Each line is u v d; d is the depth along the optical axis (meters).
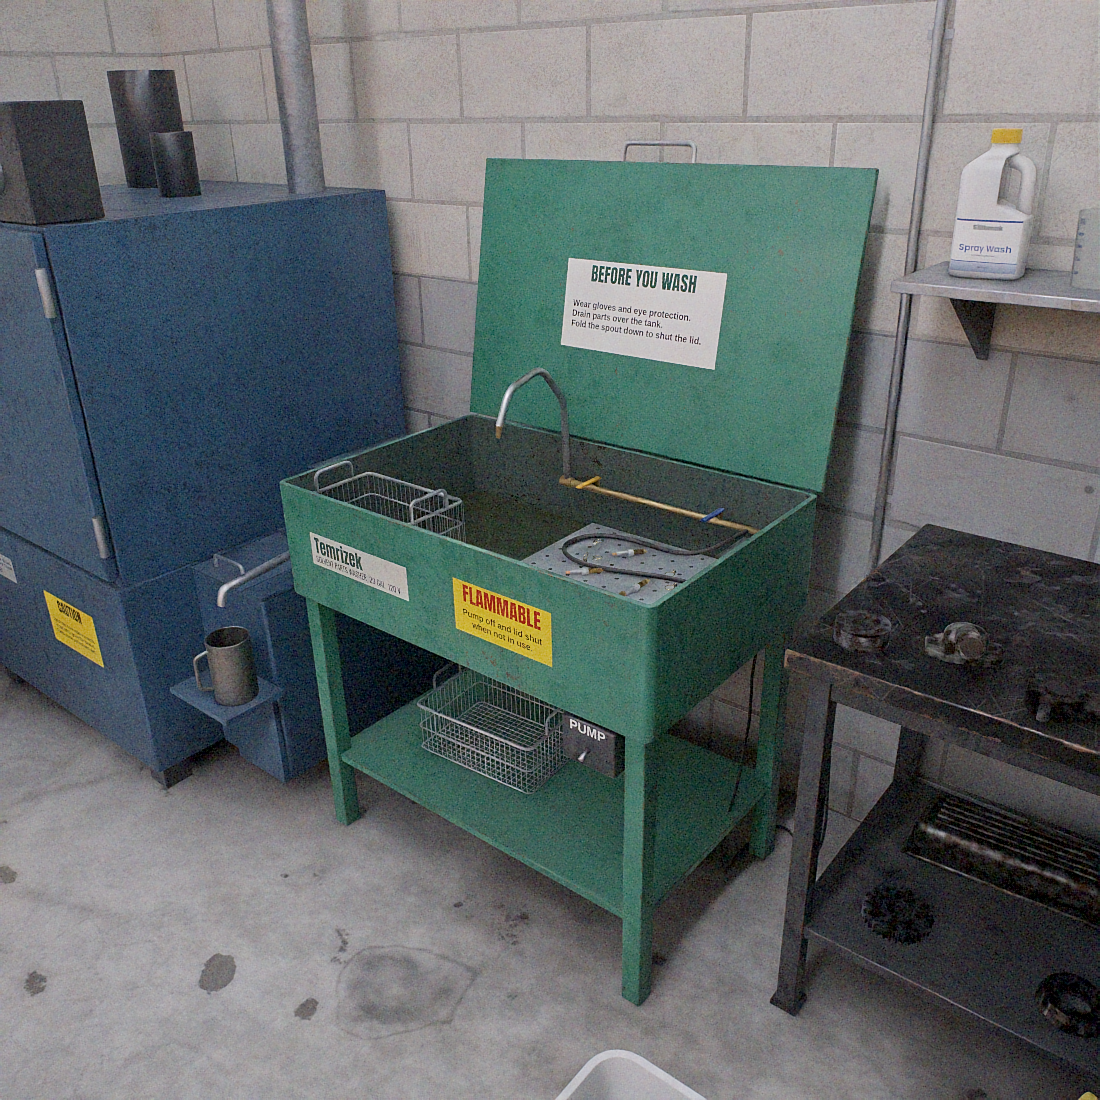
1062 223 1.758
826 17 1.894
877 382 2.074
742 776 2.318
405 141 2.680
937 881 1.997
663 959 2.107
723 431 2.132
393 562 1.979
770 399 2.051
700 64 2.084
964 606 1.760
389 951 2.142
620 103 2.233
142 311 2.246
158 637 2.491
